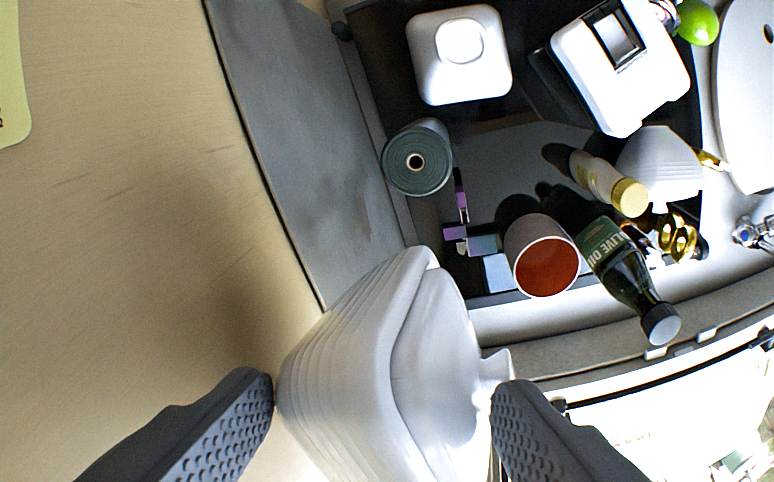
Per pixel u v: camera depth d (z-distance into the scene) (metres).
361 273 0.272
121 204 0.085
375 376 0.065
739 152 0.260
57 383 0.051
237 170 0.150
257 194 0.164
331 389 0.067
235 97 0.151
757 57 0.181
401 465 0.065
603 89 0.190
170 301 0.099
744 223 0.303
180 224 0.111
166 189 0.106
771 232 0.253
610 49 0.185
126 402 0.071
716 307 0.341
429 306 0.097
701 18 0.156
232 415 0.067
